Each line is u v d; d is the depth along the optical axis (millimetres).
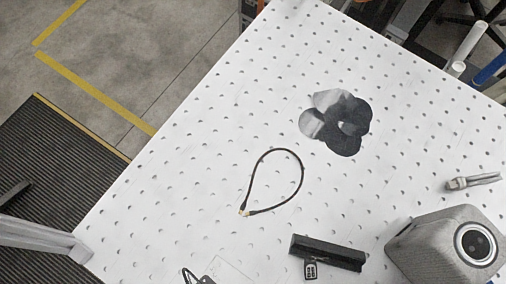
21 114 1863
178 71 1986
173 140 984
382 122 1026
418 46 1969
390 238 919
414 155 996
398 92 1060
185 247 893
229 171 961
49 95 1911
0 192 1727
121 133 1855
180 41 2051
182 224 911
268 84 1052
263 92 1042
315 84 1058
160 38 2053
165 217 915
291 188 952
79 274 1620
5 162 1777
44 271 1618
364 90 1058
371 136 1010
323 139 1000
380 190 959
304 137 1001
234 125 1005
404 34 1695
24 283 1597
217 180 952
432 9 1698
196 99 1040
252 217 923
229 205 944
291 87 1051
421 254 752
